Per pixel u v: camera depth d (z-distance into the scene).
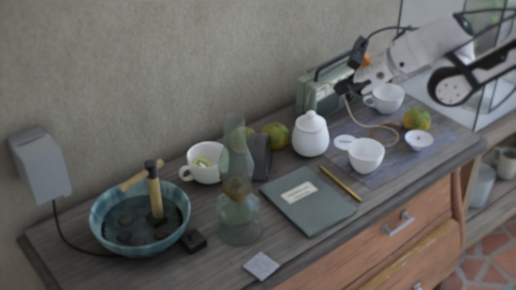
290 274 1.442
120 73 1.508
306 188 1.615
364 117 1.869
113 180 1.668
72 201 1.617
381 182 1.645
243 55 1.731
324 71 1.823
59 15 1.336
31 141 1.383
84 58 1.426
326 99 1.820
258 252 1.468
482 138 1.791
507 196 2.460
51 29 1.340
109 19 1.415
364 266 1.711
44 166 1.368
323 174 1.676
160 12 1.490
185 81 1.648
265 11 1.698
